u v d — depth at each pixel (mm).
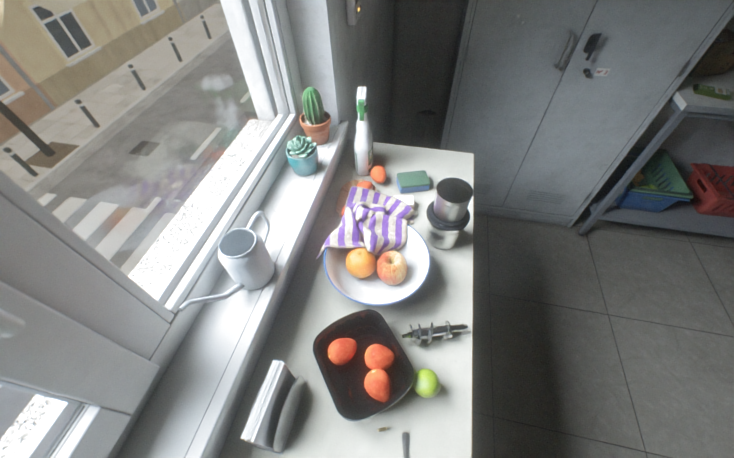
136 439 492
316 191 826
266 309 626
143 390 483
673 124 1365
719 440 1311
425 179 981
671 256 1874
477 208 2081
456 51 1599
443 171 1050
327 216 936
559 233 1998
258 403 520
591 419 1367
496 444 1319
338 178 1039
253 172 768
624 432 1335
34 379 333
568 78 1363
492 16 1251
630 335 1589
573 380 1465
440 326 692
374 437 591
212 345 580
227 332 595
